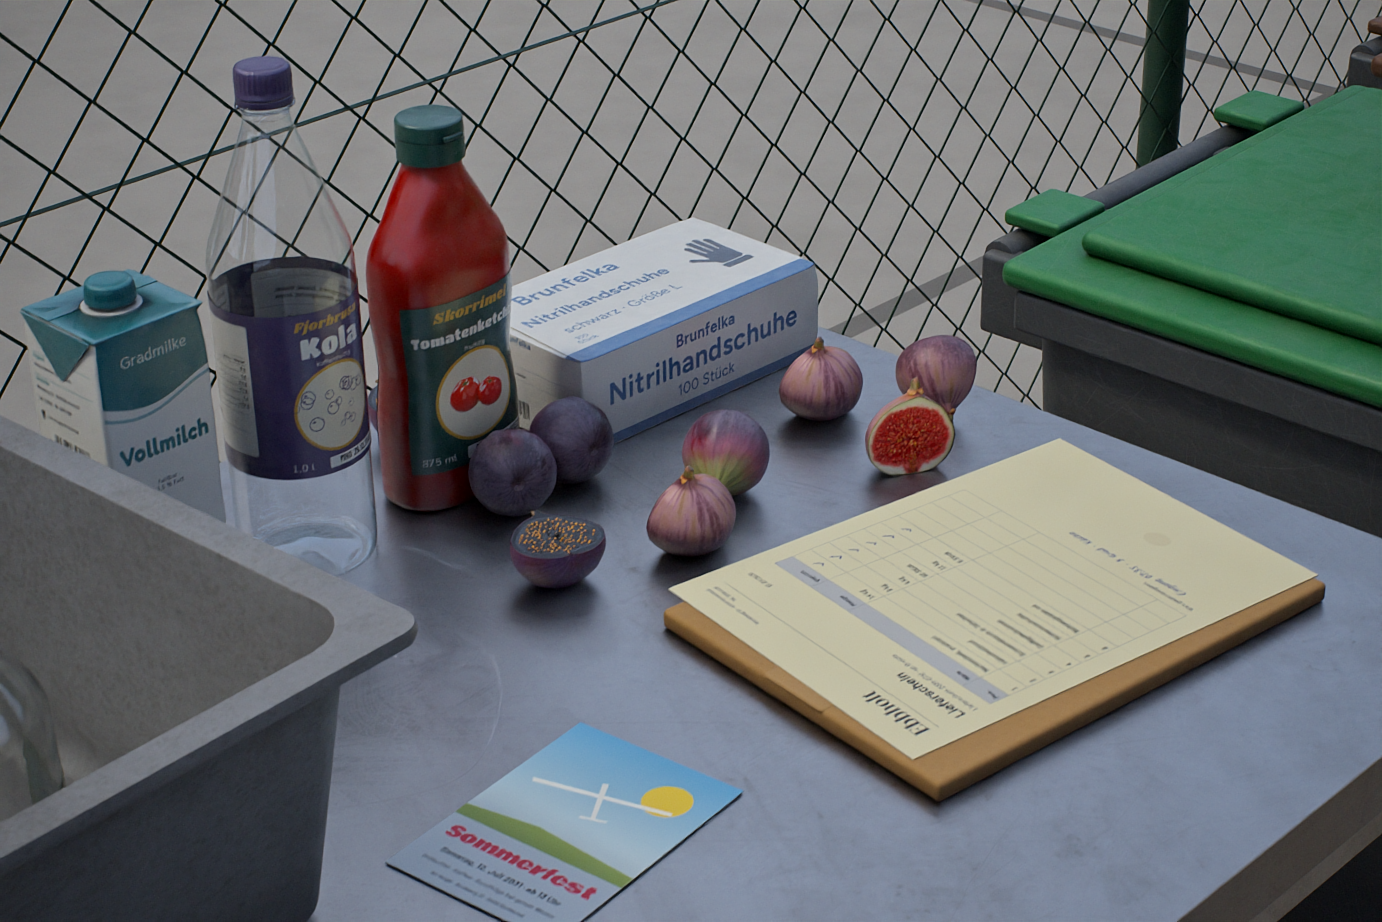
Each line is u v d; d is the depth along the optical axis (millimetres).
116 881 1057
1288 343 1654
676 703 1351
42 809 1001
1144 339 1723
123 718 1266
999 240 1845
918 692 1334
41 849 987
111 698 1269
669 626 1412
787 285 1681
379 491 1564
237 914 1130
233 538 1189
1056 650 1368
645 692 1361
